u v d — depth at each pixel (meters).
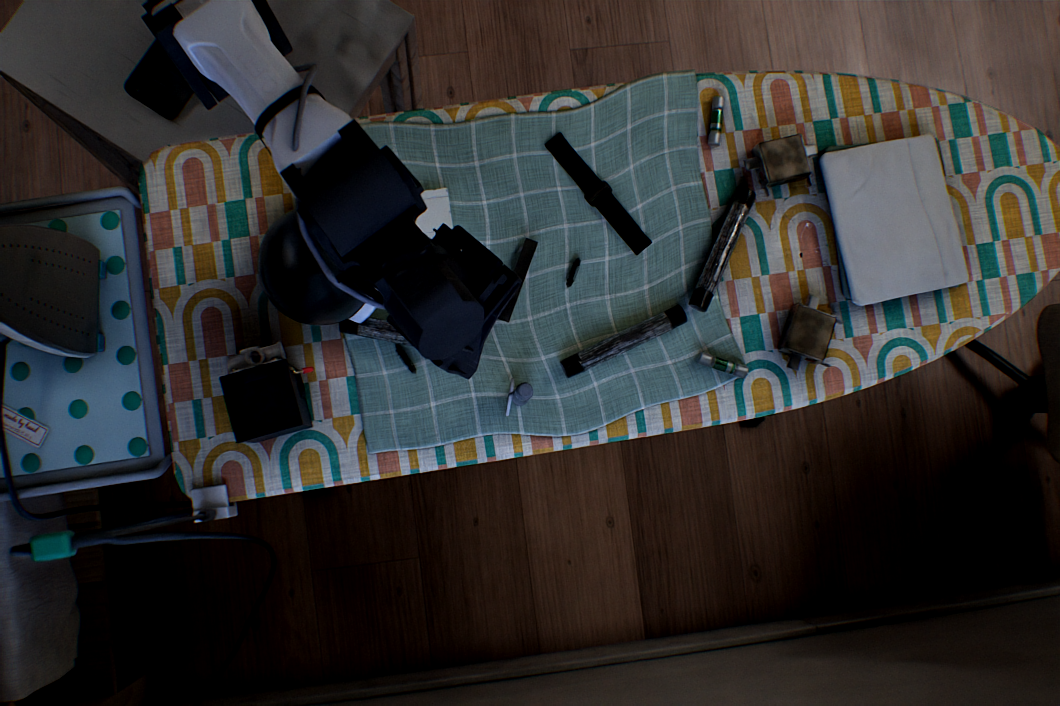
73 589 1.448
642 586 2.102
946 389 2.184
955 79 2.250
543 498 2.105
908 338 1.259
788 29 2.234
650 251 1.246
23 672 1.266
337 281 0.845
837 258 1.262
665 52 2.209
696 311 1.243
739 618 2.110
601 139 1.254
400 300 0.837
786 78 1.280
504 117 1.248
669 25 2.216
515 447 1.215
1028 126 1.298
